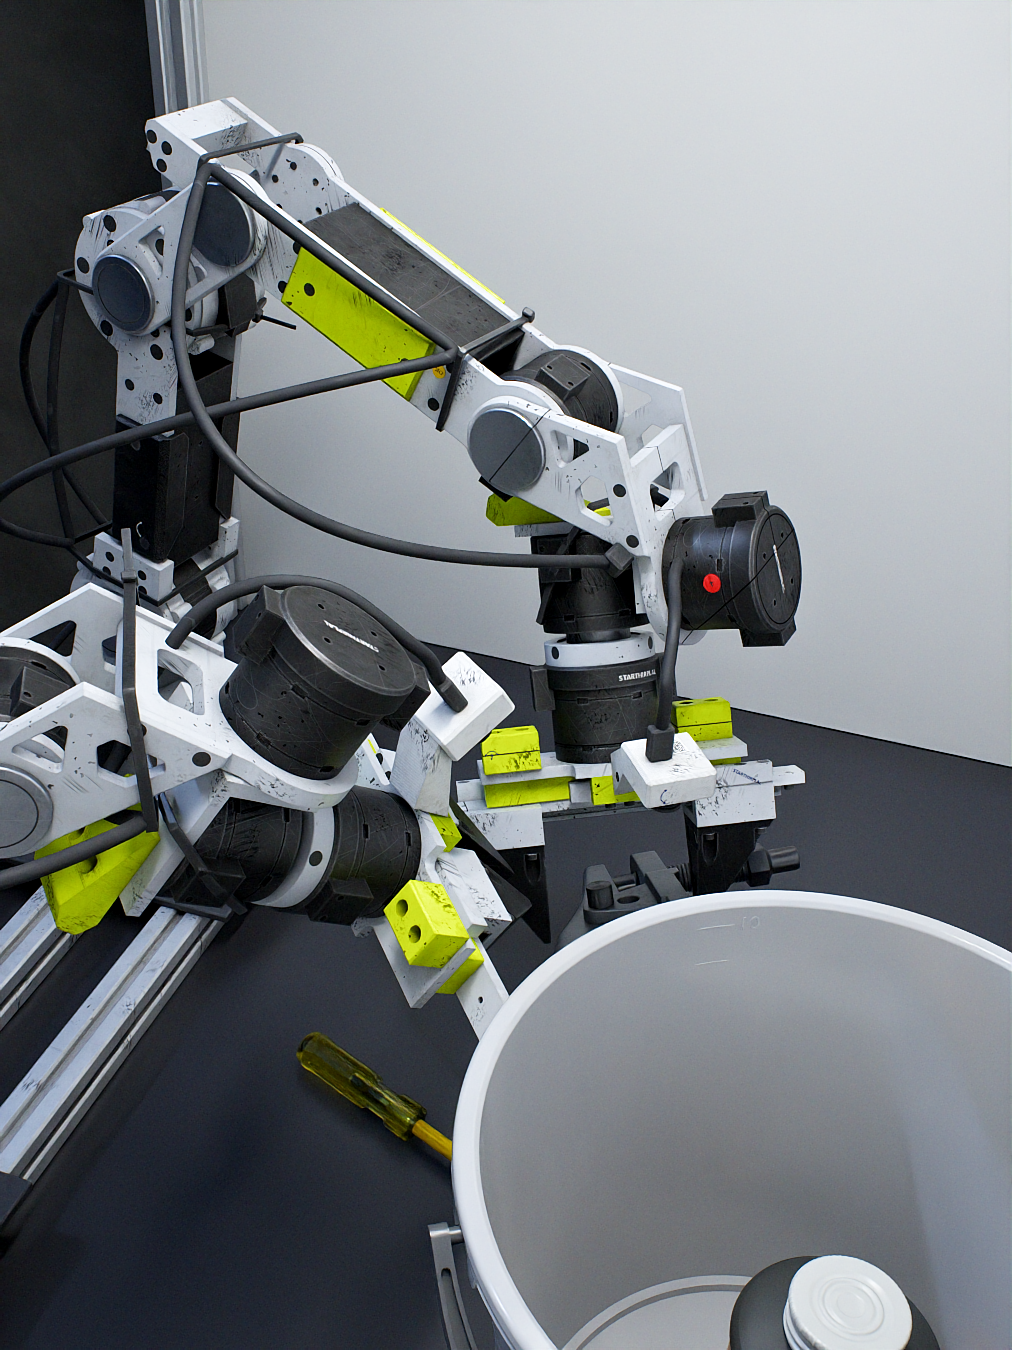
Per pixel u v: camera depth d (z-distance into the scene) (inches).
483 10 38.12
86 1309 28.68
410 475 46.24
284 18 39.93
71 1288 29.05
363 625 22.59
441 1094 33.43
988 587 41.92
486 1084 21.54
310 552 49.09
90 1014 33.49
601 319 41.48
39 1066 32.18
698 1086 26.81
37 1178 31.06
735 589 27.17
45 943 35.60
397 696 21.56
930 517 41.38
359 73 40.05
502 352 29.69
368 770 26.62
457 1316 19.21
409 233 29.76
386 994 35.96
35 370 65.67
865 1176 27.31
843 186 37.50
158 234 29.81
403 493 46.68
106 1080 33.19
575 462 27.19
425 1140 31.81
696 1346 28.28
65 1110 31.63
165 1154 31.79
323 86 40.57
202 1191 31.04
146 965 34.84
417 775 25.13
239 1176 31.38
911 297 38.40
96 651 22.69
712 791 27.32
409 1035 34.88
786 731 45.91
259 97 41.34
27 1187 29.32
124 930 37.50
